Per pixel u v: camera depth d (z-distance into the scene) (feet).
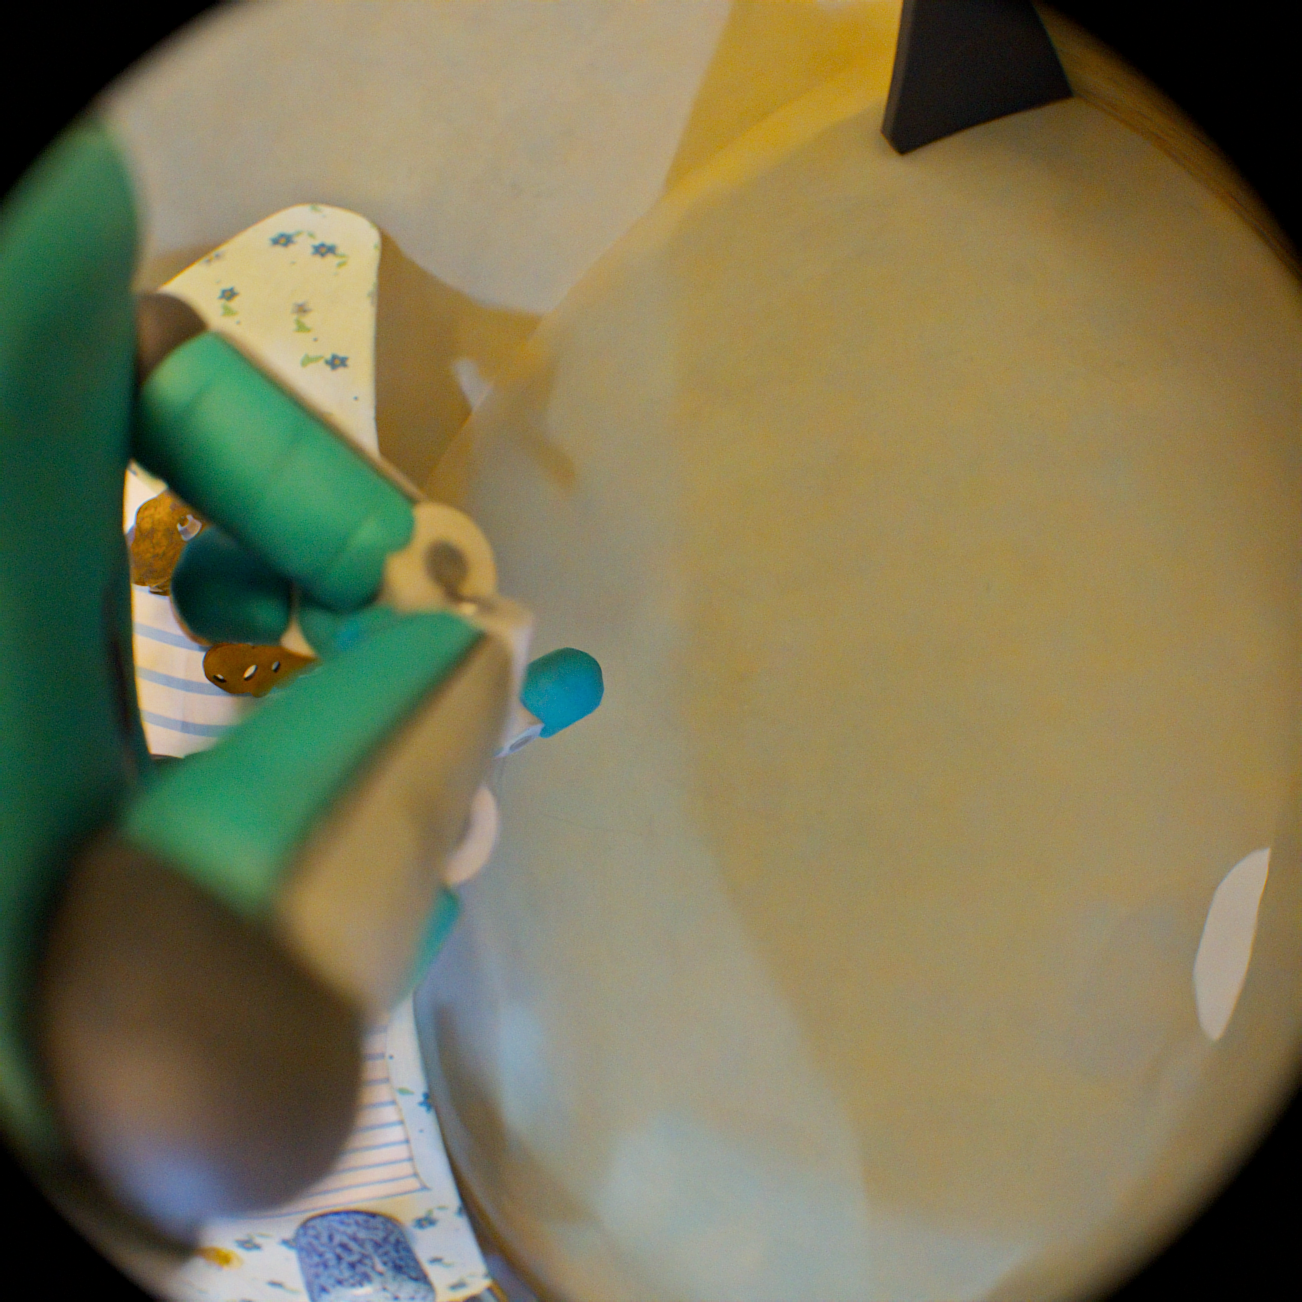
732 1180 0.361
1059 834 0.234
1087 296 0.178
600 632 0.752
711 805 0.528
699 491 0.603
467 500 1.561
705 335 0.623
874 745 0.382
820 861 0.406
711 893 0.507
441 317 1.243
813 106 0.394
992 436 0.296
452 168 0.649
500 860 0.980
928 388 0.344
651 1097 0.514
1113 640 0.216
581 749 0.758
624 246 0.924
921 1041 0.273
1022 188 0.179
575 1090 0.666
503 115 0.505
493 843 0.186
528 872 0.867
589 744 0.741
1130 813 0.188
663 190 0.791
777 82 0.387
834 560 0.434
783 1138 0.338
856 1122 0.284
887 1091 0.276
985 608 0.309
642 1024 0.559
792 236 0.477
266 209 0.552
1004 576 0.295
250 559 0.168
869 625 0.399
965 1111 0.207
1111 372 0.185
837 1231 0.221
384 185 0.643
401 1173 0.514
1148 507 0.182
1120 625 0.211
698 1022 0.482
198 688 0.527
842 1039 0.335
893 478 0.382
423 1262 0.399
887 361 0.379
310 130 0.359
